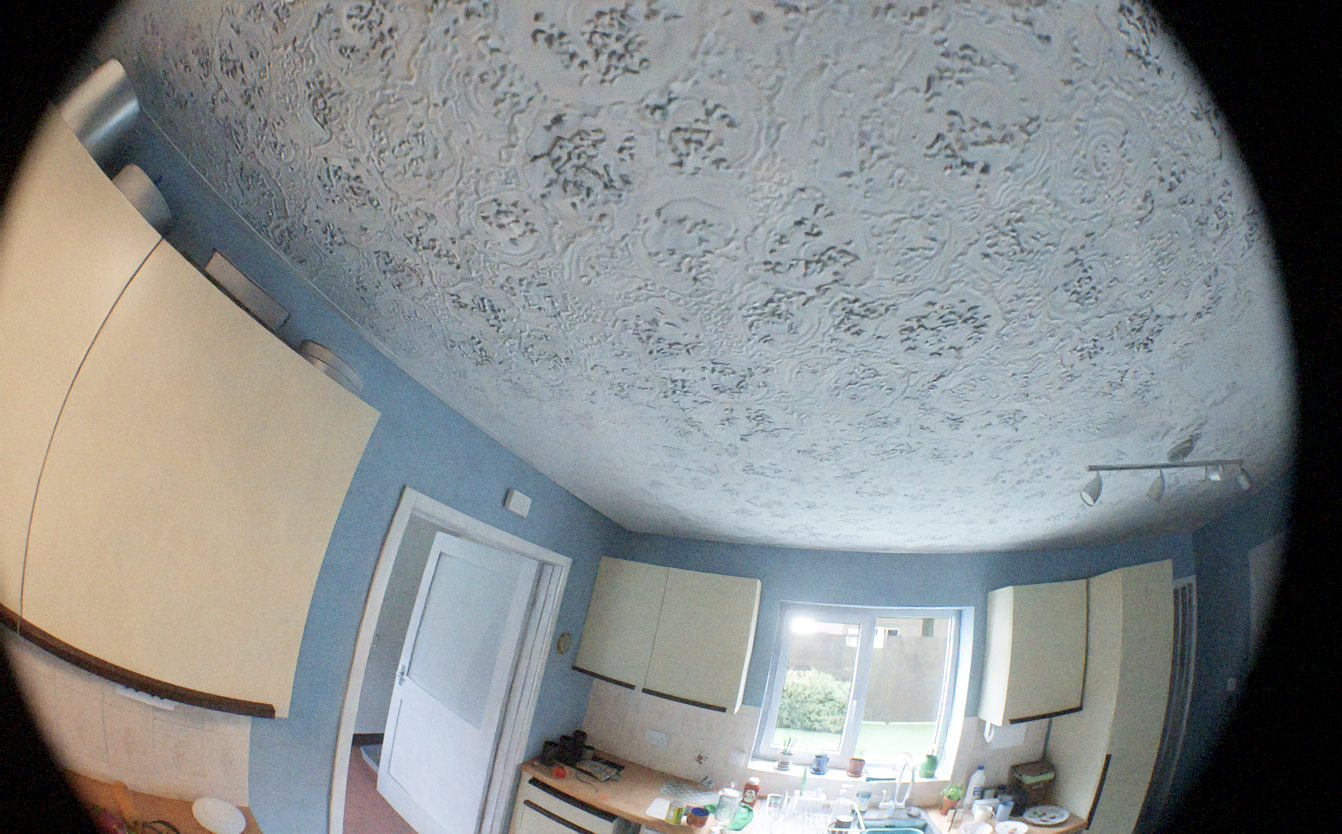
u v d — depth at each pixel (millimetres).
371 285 709
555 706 1742
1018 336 424
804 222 418
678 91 308
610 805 1209
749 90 289
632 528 2481
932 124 244
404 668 1868
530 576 1852
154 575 258
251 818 302
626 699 1977
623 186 435
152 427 284
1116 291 248
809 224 418
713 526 1958
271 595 467
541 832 1208
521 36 264
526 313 718
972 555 1579
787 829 1042
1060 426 547
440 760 1479
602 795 1287
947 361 540
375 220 534
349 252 615
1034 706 833
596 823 1182
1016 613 1120
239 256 554
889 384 645
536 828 1226
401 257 618
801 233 434
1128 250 190
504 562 1964
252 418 464
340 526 863
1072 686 749
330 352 661
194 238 428
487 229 536
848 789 1243
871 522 1407
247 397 454
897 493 1089
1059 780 523
